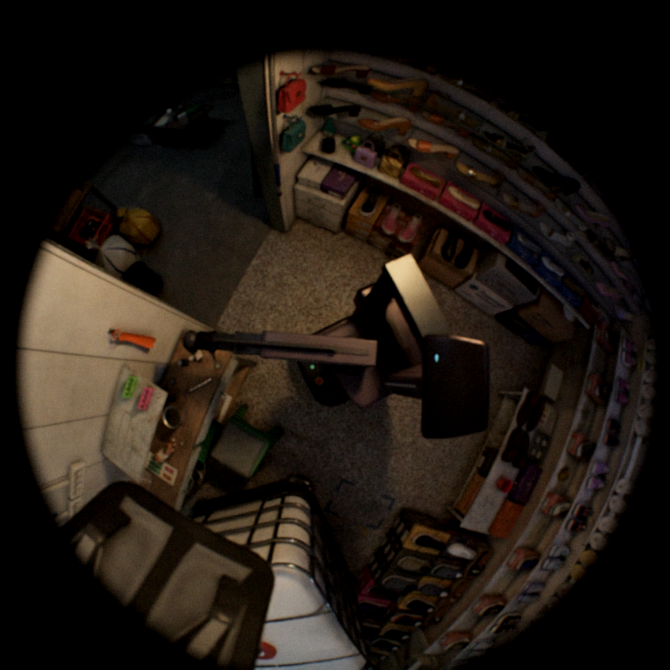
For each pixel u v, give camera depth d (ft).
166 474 4.337
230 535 4.475
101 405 2.823
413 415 7.275
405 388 2.995
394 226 6.044
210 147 6.979
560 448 5.716
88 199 6.496
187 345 3.360
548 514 4.448
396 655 5.846
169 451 4.000
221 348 3.393
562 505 4.327
